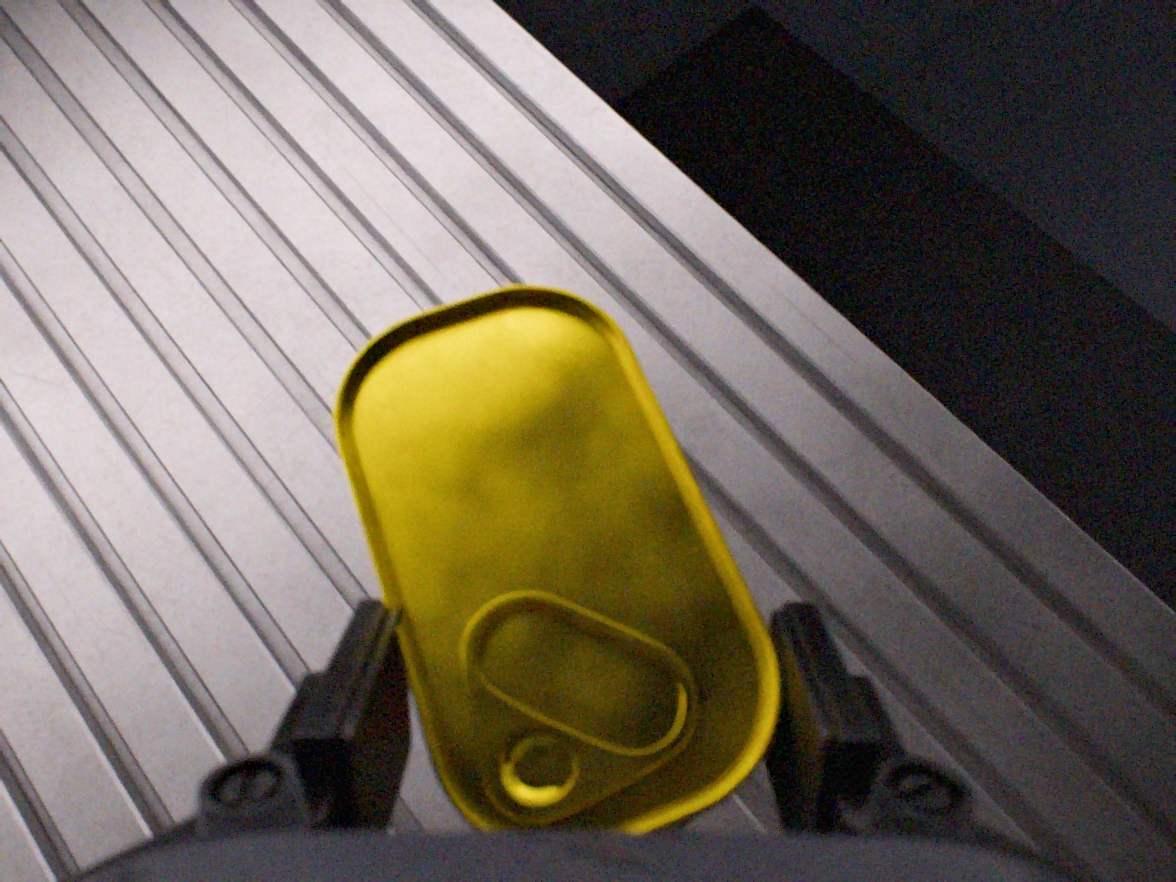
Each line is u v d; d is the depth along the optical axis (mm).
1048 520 397
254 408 433
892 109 2336
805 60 1659
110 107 504
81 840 367
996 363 1424
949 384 1415
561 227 470
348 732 127
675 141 1606
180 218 475
